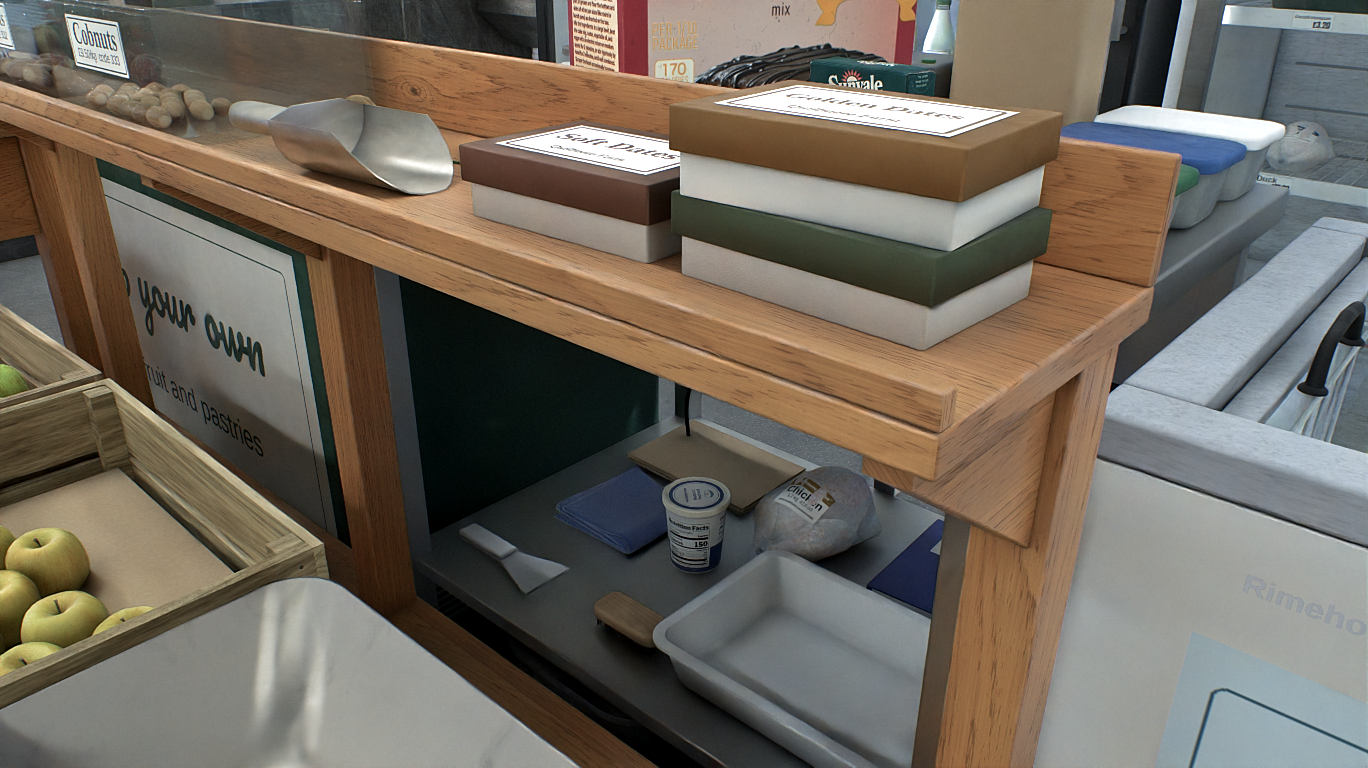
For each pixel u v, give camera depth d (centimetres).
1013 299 50.9
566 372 173.4
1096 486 69.4
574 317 51.0
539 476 175.8
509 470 170.0
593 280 49.1
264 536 95.8
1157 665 70.3
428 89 90.8
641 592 140.0
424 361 150.3
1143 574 68.9
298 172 76.1
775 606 136.5
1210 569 65.6
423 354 149.7
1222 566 65.0
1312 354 81.3
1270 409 72.6
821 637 131.0
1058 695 76.8
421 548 147.3
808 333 47.5
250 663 70.3
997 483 50.8
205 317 168.1
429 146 75.0
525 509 159.2
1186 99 218.6
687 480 145.9
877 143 43.9
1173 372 72.9
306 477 160.3
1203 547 65.5
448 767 62.2
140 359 167.4
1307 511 60.4
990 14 117.2
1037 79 115.9
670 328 46.5
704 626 127.1
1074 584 73.1
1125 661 71.9
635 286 48.0
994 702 62.9
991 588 60.4
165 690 66.7
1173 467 65.2
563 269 50.4
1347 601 60.5
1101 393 55.5
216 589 82.5
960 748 66.0
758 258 50.8
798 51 94.0
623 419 188.3
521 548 149.5
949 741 66.5
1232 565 64.5
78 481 116.5
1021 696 61.5
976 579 60.9
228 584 83.1
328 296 105.7
